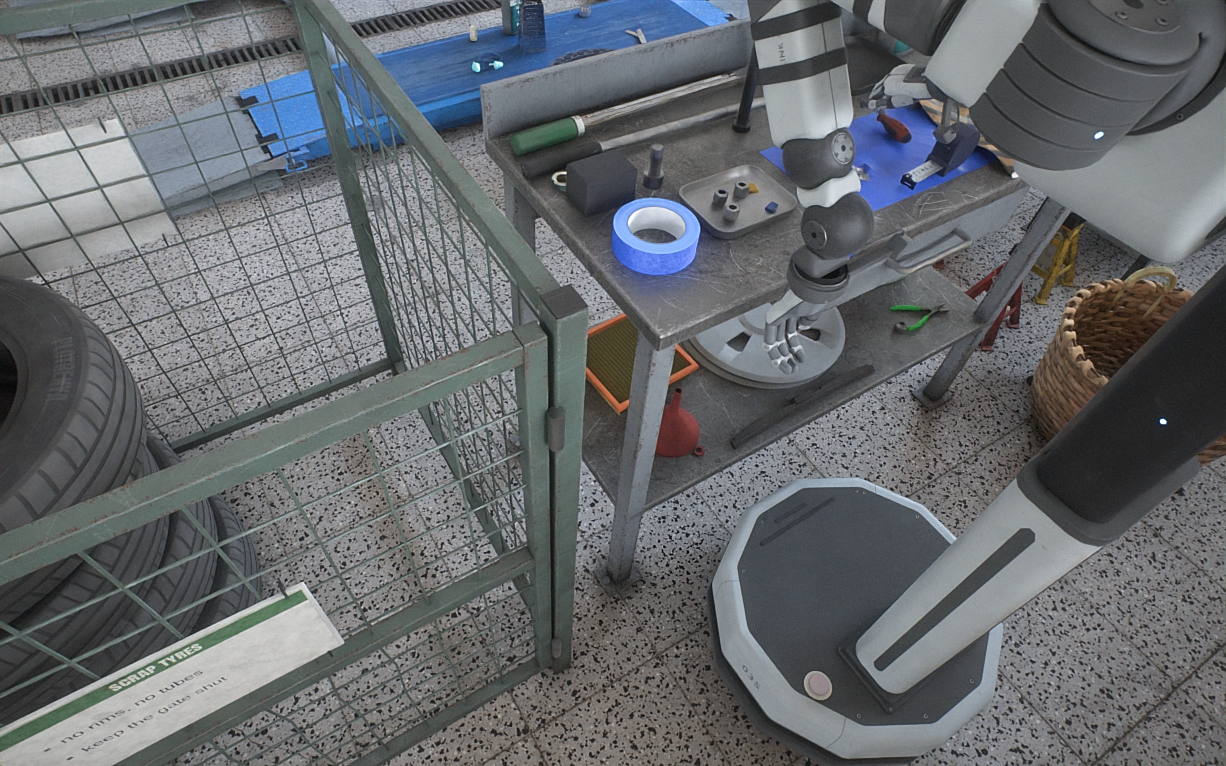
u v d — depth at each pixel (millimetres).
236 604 1357
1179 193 520
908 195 1084
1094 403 734
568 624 1249
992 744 1389
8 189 1131
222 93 2788
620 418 1463
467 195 747
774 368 1532
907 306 1685
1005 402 1936
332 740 1351
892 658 1132
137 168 1210
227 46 3027
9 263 1208
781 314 815
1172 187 522
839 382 1527
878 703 1198
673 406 1364
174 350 1947
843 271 760
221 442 1765
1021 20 450
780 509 1427
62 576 946
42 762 698
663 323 894
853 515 1423
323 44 1125
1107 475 705
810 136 660
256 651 767
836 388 1523
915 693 1210
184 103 2733
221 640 715
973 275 2262
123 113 2675
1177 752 1395
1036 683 1466
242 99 2565
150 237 1305
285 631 770
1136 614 1568
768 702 1245
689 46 1215
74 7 995
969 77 493
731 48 1269
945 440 1848
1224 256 2369
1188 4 445
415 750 1346
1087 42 424
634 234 1001
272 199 2377
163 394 1851
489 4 3383
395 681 1424
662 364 990
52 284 2091
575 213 1026
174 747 818
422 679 1428
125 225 1266
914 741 1168
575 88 1153
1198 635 1544
